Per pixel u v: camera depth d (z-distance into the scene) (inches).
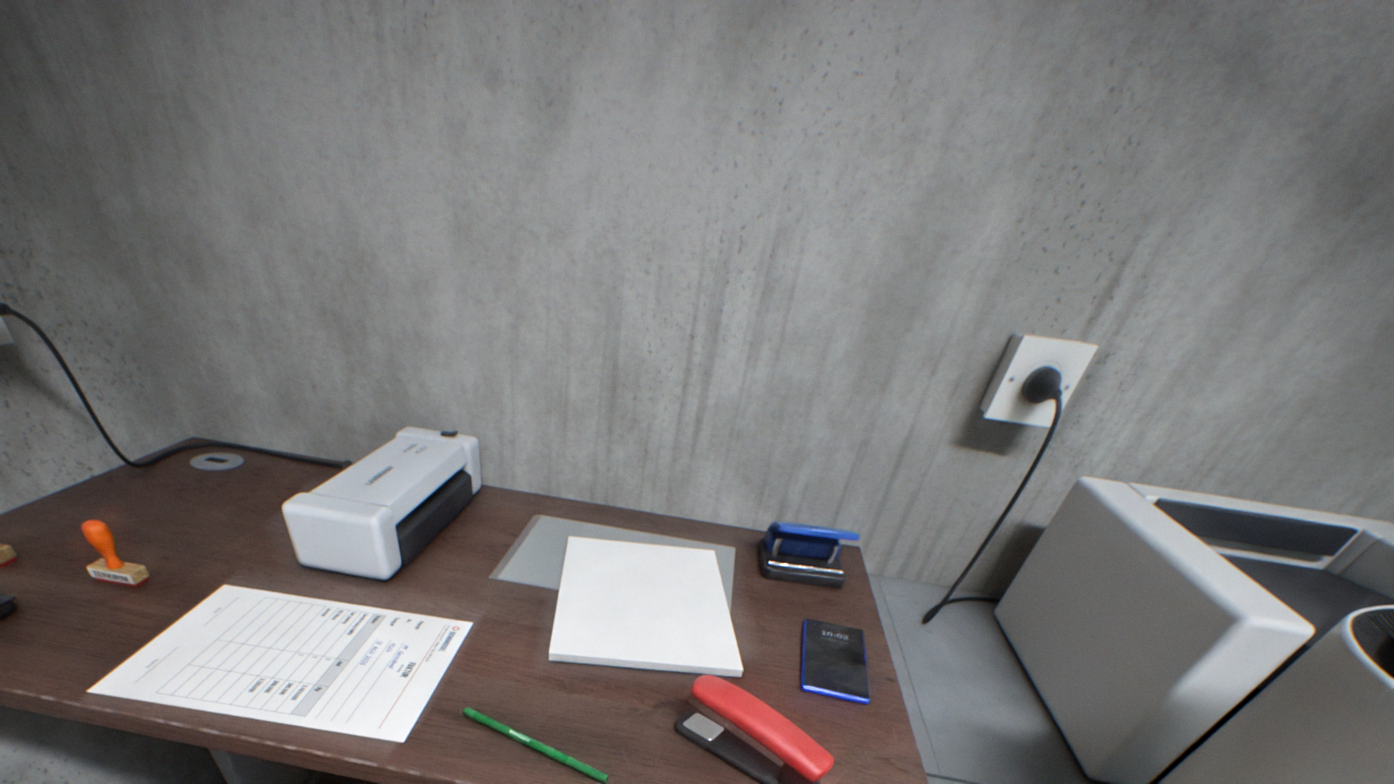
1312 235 24.29
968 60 22.88
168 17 26.16
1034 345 26.90
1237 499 28.17
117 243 32.54
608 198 27.53
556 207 28.09
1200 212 24.43
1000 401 28.55
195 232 31.51
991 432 30.99
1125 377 28.46
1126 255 25.67
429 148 27.50
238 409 37.64
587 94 25.39
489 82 25.69
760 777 20.29
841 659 26.04
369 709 21.37
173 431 38.54
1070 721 25.90
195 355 35.85
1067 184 24.59
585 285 29.94
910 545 35.65
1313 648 13.92
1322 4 20.63
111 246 32.60
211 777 48.00
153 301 34.22
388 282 31.43
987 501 33.25
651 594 28.45
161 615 24.41
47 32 27.23
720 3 23.06
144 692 20.94
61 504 30.66
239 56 26.59
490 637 25.41
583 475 36.43
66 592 24.98
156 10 26.08
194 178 29.92
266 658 22.95
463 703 22.11
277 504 32.98
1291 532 26.88
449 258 30.22
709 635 26.24
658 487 36.09
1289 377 27.37
